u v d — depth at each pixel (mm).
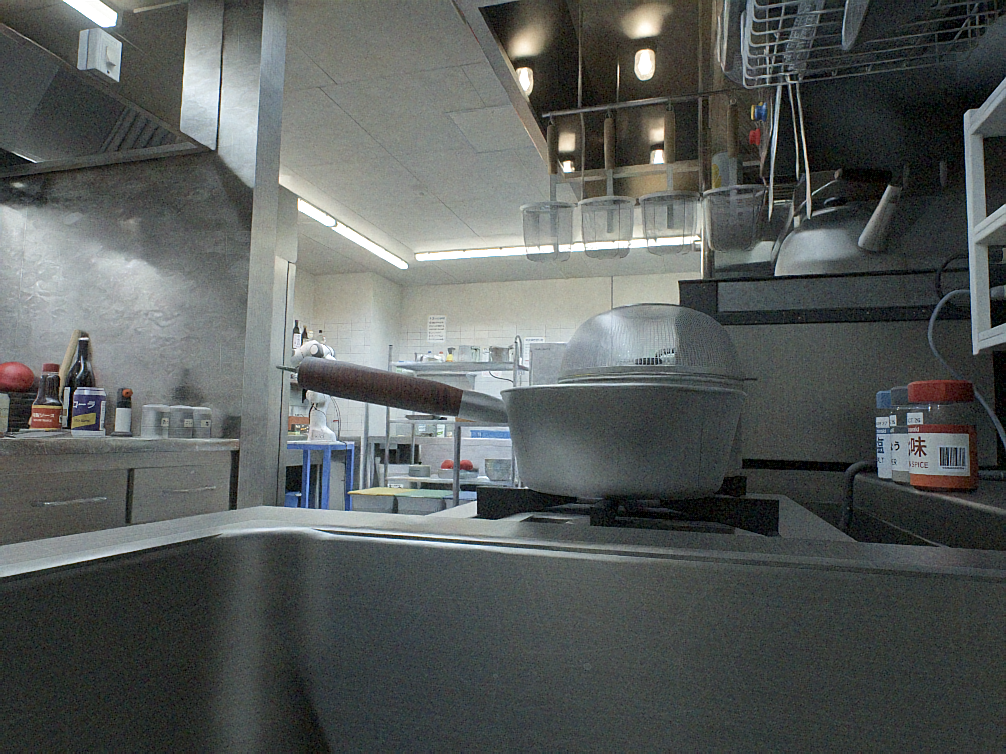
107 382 2163
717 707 216
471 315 6731
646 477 405
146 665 213
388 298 6691
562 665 231
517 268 6119
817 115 1123
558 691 231
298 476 5687
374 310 6399
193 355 2071
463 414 469
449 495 3957
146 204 2179
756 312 935
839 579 209
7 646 171
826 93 1122
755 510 447
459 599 245
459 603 244
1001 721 193
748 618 215
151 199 2175
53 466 1429
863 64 785
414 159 3729
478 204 4437
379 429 6491
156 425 1768
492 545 245
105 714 199
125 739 205
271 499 2627
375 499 4005
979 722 195
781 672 211
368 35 2572
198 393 2053
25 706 175
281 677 257
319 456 5550
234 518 294
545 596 235
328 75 2874
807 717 208
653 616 224
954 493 534
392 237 5229
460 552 246
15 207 2353
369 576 256
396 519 302
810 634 210
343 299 6439
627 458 403
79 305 2227
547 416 423
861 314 894
